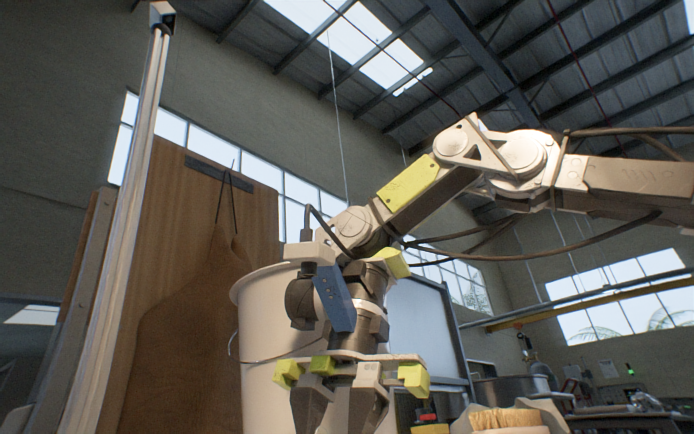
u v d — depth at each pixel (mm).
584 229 11434
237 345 1223
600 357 10286
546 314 9160
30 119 3932
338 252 479
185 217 1411
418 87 8883
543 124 9823
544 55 8664
